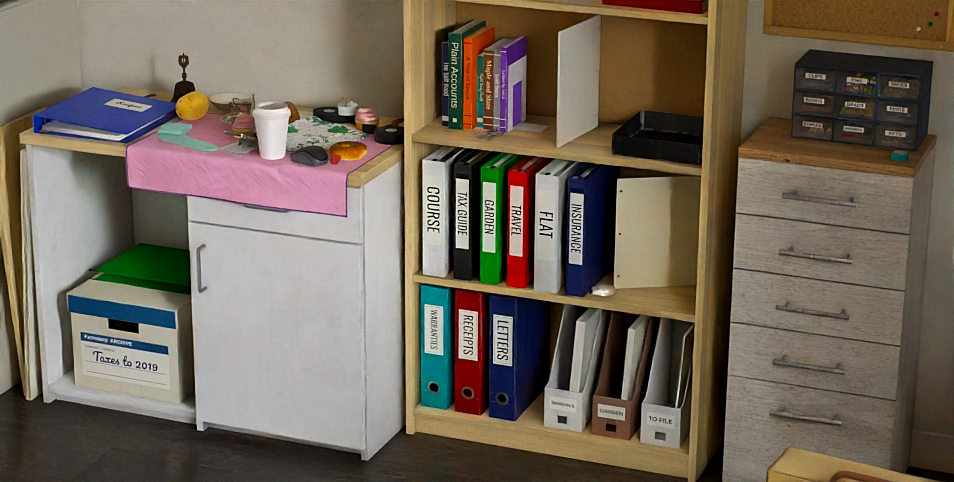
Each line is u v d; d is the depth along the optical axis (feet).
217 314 16.429
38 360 17.482
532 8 16.337
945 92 15.382
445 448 16.640
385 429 16.668
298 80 17.416
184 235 18.225
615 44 16.168
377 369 16.349
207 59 17.686
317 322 16.099
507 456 16.504
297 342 16.226
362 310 15.947
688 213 16.051
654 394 16.412
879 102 15.103
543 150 15.679
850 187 14.855
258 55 17.486
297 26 17.261
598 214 16.062
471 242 16.206
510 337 16.372
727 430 15.820
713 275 15.756
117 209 18.091
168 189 16.192
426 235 16.324
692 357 16.162
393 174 16.151
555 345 17.188
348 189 15.628
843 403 15.391
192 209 16.212
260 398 16.523
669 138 15.985
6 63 17.046
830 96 15.570
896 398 15.235
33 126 17.438
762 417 15.676
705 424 16.135
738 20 15.480
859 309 15.115
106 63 18.084
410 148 16.086
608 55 16.219
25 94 17.371
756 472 15.837
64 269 17.391
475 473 16.200
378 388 16.419
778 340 15.432
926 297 15.929
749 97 15.969
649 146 15.411
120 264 17.543
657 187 15.942
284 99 17.523
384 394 16.553
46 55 17.597
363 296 15.930
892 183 14.728
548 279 16.040
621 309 15.845
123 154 16.277
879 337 15.124
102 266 17.492
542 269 16.033
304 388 16.335
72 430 16.909
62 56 17.835
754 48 15.833
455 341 16.573
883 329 15.093
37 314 17.334
